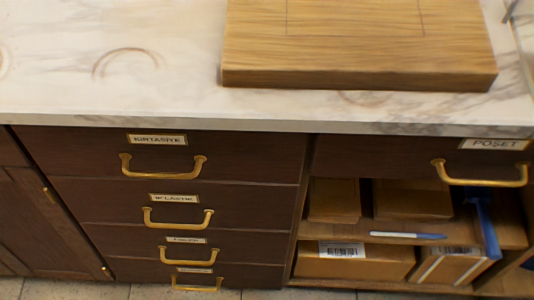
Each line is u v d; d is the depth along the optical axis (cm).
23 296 145.5
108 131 72.9
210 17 72.0
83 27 72.5
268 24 65.4
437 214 101.8
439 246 113.6
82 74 68.0
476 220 105.5
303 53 62.5
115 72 67.8
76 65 68.9
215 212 93.7
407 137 68.6
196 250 111.3
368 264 120.6
